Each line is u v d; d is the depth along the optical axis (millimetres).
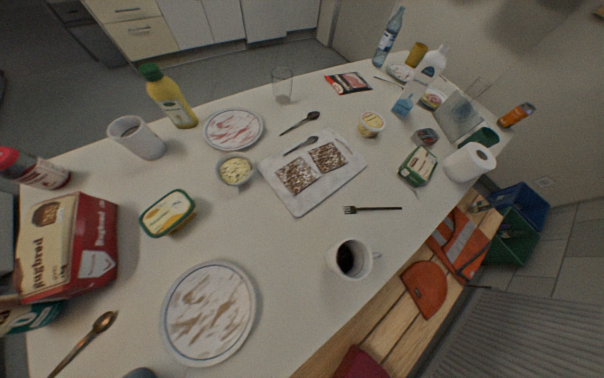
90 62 1574
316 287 343
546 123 1037
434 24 1258
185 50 1651
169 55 1605
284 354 287
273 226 386
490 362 624
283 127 518
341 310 330
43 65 1477
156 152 401
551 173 1124
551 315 620
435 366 749
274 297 326
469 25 1107
